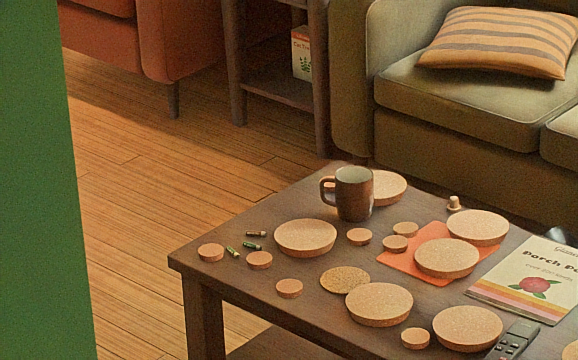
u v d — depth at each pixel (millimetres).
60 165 1360
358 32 3883
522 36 3779
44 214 1361
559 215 3658
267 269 3018
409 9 3966
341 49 3943
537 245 3045
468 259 2969
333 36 3947
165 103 4776
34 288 1378
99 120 4686
